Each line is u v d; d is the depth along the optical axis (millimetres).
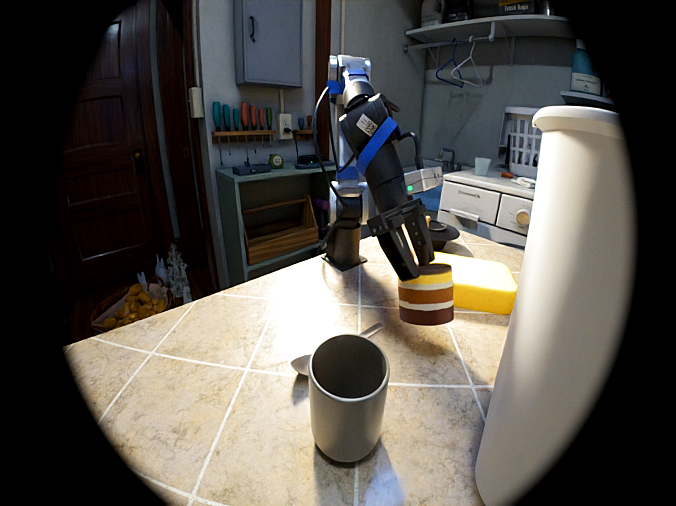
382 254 713
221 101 1125
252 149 1285
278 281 578
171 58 1745
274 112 1311
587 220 111
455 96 1776
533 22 1140
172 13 1656
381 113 371
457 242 801
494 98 1588
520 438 164
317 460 264
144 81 1727
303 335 435
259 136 1279
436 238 696
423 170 331
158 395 314
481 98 1649
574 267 121
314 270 626
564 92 1087
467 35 1530
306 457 266
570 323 125
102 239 1887
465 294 498
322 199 1423
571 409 128
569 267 124
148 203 2063
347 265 641
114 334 400
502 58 1492
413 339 433
